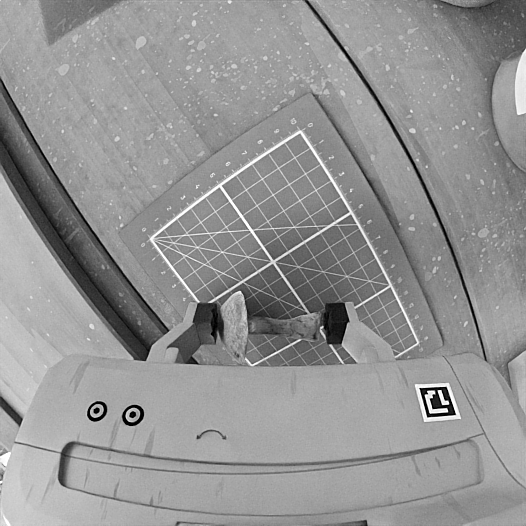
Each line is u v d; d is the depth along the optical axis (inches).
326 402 3.47
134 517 2.18
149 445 2.90
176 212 5.52
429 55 4.45
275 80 4.76
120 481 2.55
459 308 6.27
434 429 3.03
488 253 5.80
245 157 5.17
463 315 6.33
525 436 2.53
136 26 4.30
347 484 2.65
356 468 2.80
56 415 3.03
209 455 2.87
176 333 4.87
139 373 3.76
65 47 4.33
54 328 5.93
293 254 5.78
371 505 2.43
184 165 5.31
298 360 6.60
